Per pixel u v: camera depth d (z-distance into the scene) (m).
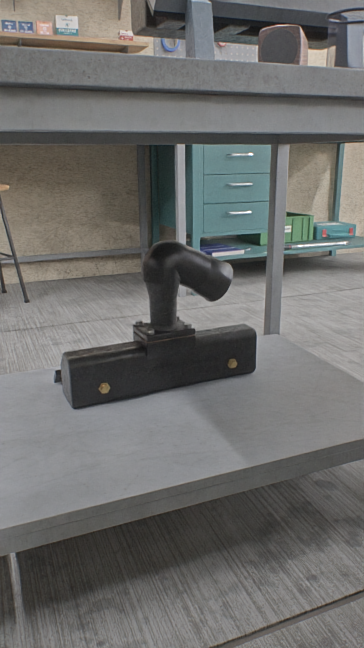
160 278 1.155
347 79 0.769
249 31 1.094
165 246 1.157
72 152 3.091
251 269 3.510
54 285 3.119
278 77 0.728
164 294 1.176
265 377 1.323
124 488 0.884
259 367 1.386
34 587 0.923
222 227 2.805
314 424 1.089
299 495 1.167
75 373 1.129
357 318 2.431
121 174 3.236
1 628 0.843
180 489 0.898
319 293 2.899
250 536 1.042
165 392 1.244
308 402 1.186
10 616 0.865
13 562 0.981
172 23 0.991
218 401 1.195
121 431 1.068
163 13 0.957
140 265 3.451
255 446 1.008
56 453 0.991
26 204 3.076
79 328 2.326
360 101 0.815
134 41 2.859
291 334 2.222
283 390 1.248
